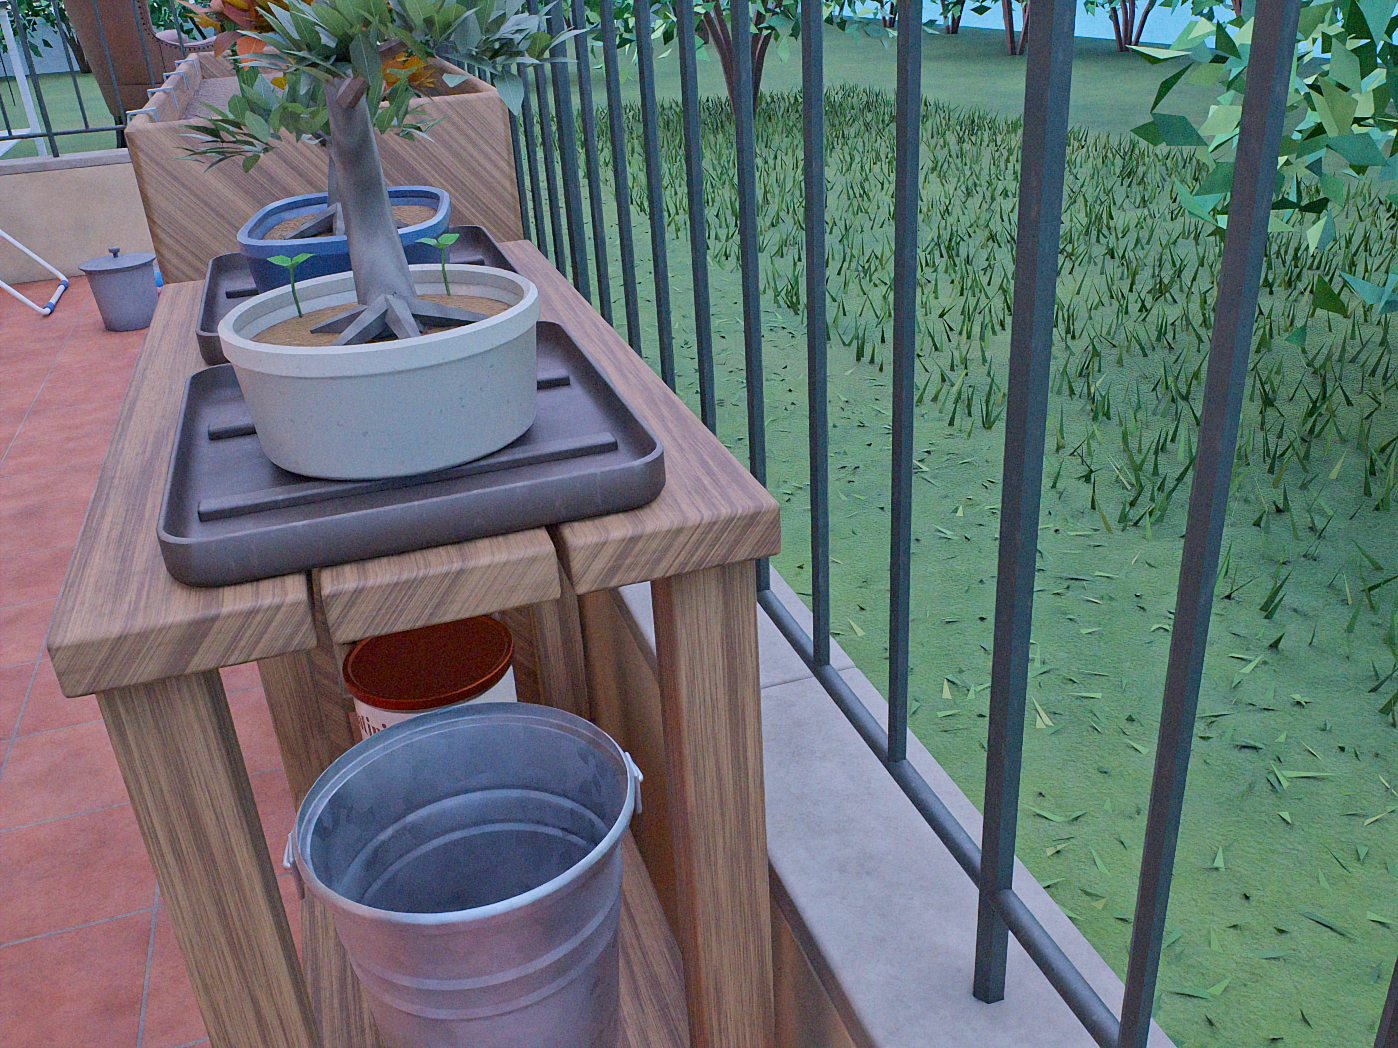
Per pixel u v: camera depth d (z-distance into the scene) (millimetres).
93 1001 1139
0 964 1189
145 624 437
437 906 831
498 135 1018
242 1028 546
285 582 460
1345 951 1115
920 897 702
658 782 1048
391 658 957
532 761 807
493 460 532
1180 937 1141
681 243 3856
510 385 529
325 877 714
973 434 2287
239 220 982
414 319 527
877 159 5000
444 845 821
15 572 1974
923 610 1711
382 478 514
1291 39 331
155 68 6193
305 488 514
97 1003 1137
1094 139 5191
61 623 440
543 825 825
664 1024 804
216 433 587
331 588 454
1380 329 2706
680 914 646
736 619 540
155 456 587
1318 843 1244
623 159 1053
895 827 757
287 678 1006
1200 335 2739
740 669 552
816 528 745
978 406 2417
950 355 2711
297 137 634
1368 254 3279
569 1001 708
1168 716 431
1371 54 1753
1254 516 1916
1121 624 1648
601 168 5211
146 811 488
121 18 6040
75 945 1206
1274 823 1275
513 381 531
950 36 10274
